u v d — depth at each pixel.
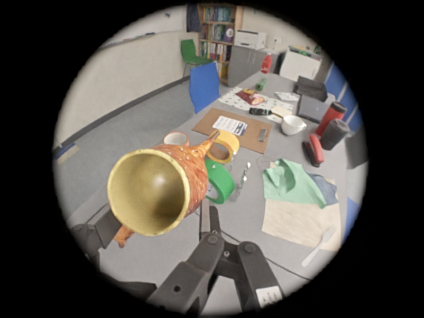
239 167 0.501
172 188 0.152
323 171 0.504
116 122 1.846
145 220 0.099
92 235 0.072
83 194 1.130
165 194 0.149
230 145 0.428
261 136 0.606
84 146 1.523
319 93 1.044
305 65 1.684
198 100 1.219
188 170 0.095
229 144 0.426
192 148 0.128
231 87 2.723
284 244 0.338
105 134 1.675
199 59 2.517
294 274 0.290
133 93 2.030
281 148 0.577
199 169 0.114
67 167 1.307
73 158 1.394
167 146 0.114
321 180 0.446
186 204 0.082
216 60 2.625
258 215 0.390
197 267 0.054
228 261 0.063
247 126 0.661
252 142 0.588
